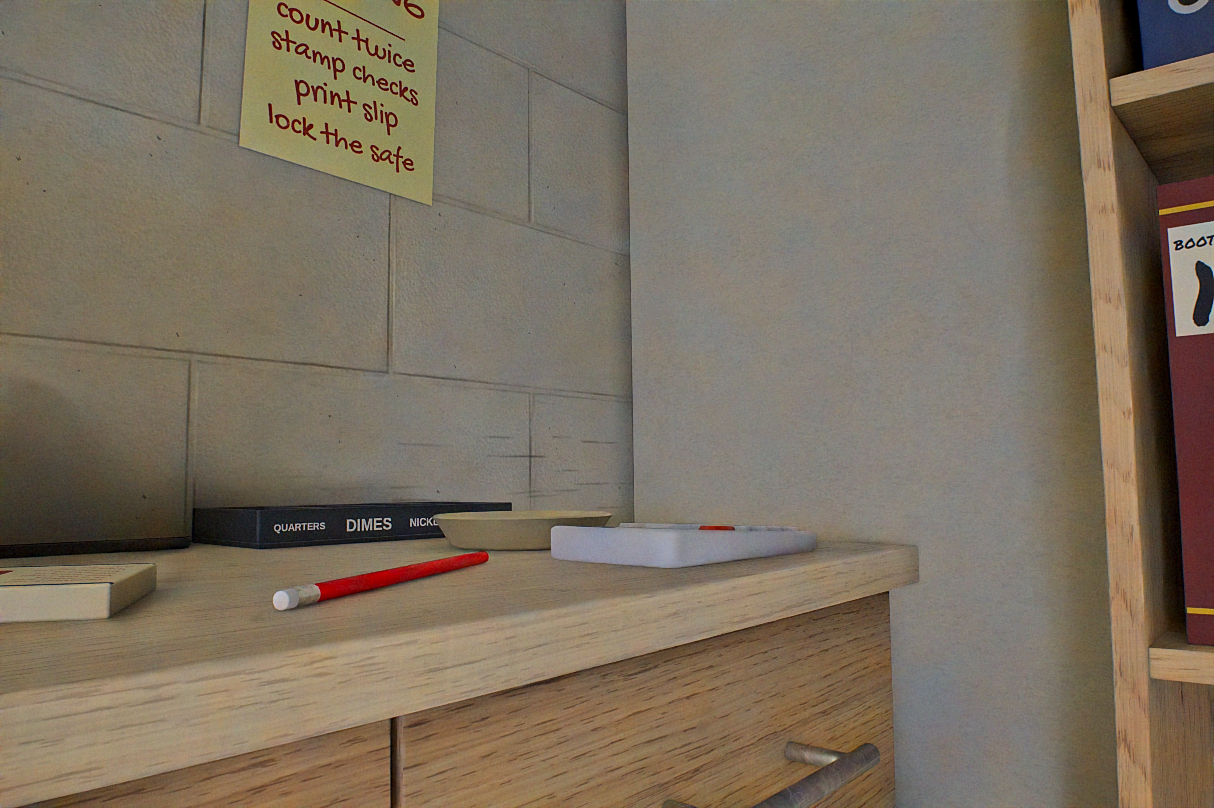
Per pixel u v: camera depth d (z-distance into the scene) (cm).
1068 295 84.2
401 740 28.4
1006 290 88.1
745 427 107.3
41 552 56.1
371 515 68.9
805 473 101.6
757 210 108.1
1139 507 52.6
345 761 26.7
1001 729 85.7
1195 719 66.3
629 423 118.7
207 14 77.0
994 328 88.7
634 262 120.5
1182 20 53.9
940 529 91.0
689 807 37.7
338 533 66.6
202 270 75.3
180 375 73.2
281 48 82.2
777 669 46.6
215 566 49.2
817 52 103.9
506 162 104.3
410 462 90.7
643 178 120.4
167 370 72.4
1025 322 86.7
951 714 89.0
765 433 105.4
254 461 77.7
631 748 37.0
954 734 88.7
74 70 68.2
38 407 64.8
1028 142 87.5
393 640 26.6
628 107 122.9
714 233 112.1
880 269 97.1
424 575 42.0
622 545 47.8
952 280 91.8
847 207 100.2
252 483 77.4
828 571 48.5
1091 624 81.1
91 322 68.1
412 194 93.0
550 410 107.2
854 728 53.0
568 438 109.3
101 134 69.5
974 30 91.7
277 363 80.1
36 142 65.8
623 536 47.8
